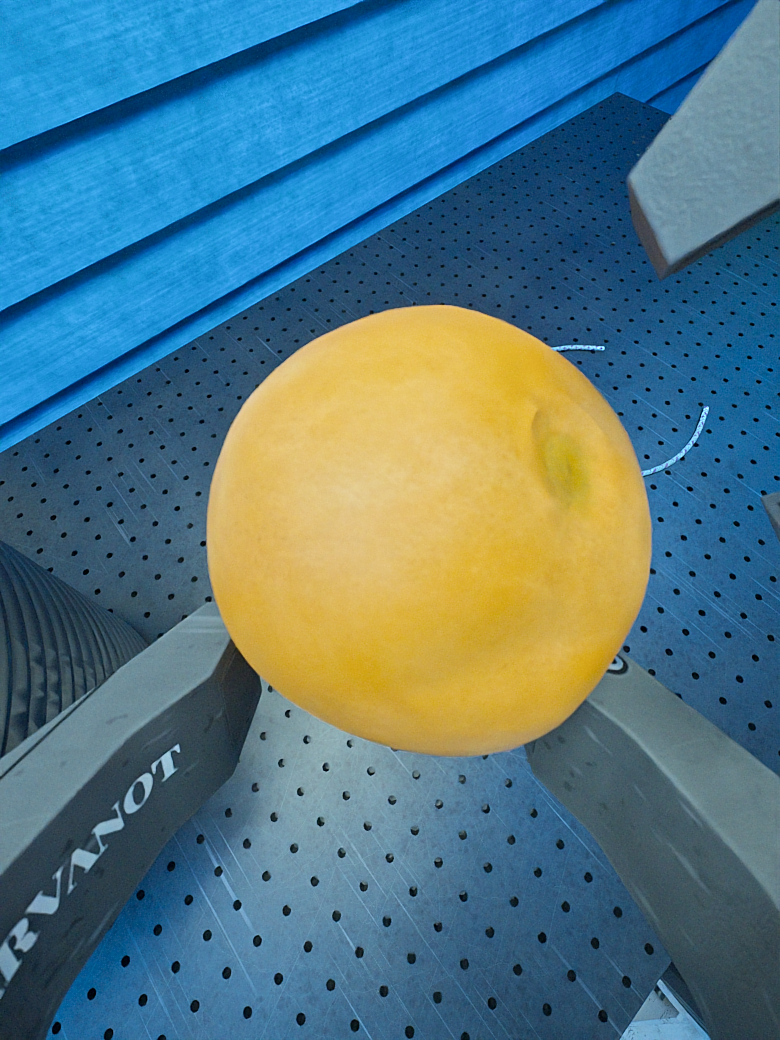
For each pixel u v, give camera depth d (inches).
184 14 16.28
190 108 18.51
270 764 13.30
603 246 22.80
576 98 34.86
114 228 19.28
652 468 17.24
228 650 3.06
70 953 2.14
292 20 18.51
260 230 24.13
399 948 11.46
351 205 26.87
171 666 2.83
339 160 24.68
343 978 11.25
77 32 14.86
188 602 15.45
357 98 22.74
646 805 2.34
